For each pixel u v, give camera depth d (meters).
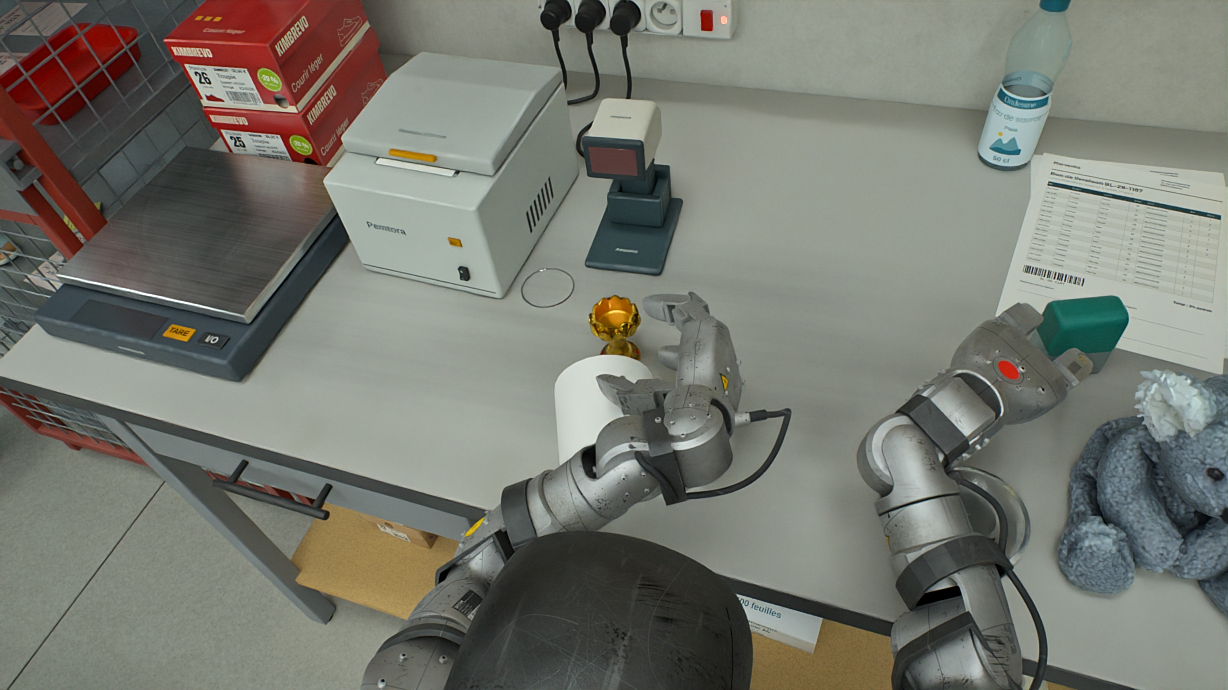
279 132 1.108
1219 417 0.569
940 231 0.953
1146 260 0.887
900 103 1.114
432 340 0.934
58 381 0.959
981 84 1.064
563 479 0.610
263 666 1.649
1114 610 0.662
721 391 0.633
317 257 0.998
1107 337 0.754
